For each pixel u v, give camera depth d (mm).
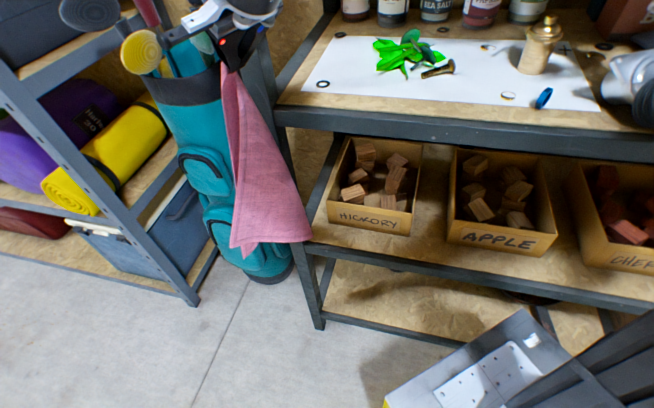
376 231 791
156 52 635
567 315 1017
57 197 857
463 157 856
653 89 379
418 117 467
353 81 539
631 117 424
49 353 1220
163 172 1013
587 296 652
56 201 885
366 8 695
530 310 1036
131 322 1274
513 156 814
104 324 1278
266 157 465
